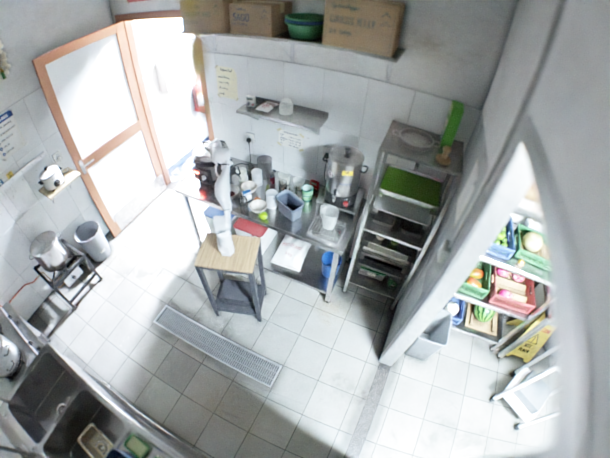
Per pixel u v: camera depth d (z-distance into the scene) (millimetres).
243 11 1532
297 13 1603
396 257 2361
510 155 900
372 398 2133
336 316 2627
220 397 2087
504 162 950
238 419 1982
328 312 2651
